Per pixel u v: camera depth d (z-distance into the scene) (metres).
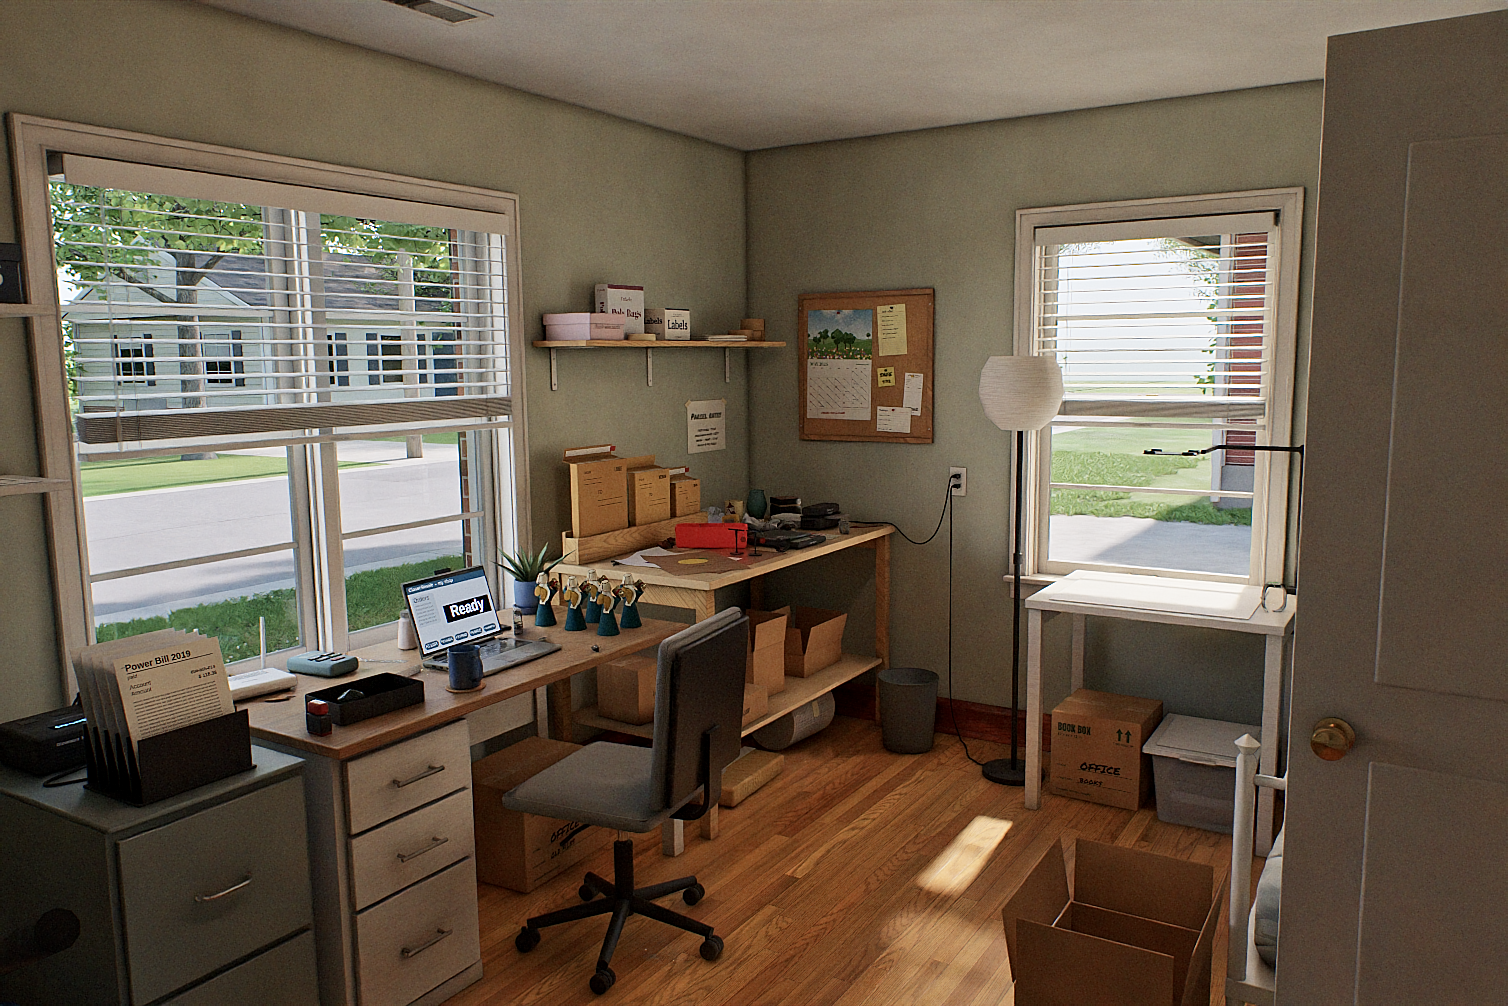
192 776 2.238
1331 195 1.712
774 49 3.269
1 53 2.425
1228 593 3.824
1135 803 3.864
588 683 4.220
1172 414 4.065
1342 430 1.742
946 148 4.412
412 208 3.321
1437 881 1.739
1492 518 1.643
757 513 4.856
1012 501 4.421
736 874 3.429
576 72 3.506
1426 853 1.743
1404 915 1.771
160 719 2.218
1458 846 1.718
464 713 2.714
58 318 2.543
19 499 2.511
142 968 2.122
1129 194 4.071
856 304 4.685
